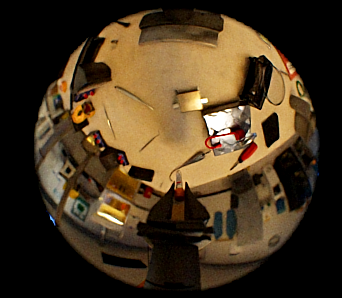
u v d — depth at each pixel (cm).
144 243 148.7
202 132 22.6
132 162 38.3
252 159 25.7
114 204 171.7
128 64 10.8
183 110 16.6
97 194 147.1
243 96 11.4
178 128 22.9
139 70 12.5
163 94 17.0
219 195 219.6
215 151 20.7
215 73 11.6
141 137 26.8
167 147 28.2
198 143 25.3
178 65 11.7
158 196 323.8
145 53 9.1
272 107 10.8
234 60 7.5
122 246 90.9
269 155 106.9
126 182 199.5
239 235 70.1
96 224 86.3
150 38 5.2
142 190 249.3
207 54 8.5
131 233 150.0
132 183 212.8
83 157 120.6
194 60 10.3
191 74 12.9
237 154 25.5
